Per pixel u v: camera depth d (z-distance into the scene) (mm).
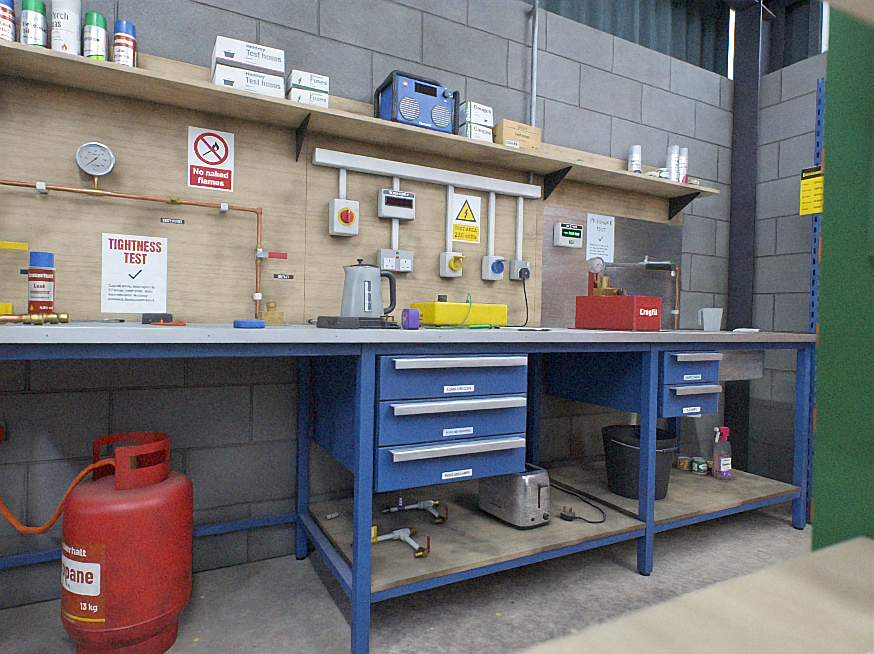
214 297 1883
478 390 1569
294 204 2008
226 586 1807
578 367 2340
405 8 2228
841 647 223
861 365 345
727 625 237
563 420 2683
